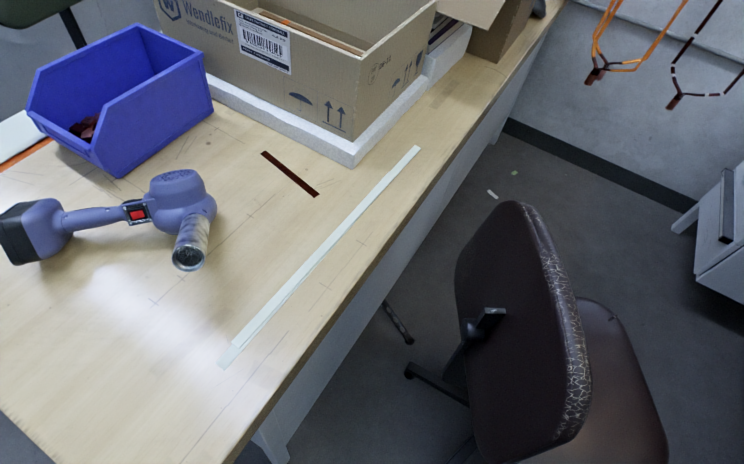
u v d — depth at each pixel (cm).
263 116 74.7
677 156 182.6
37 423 43.4
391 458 120.7
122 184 64.4
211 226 61.5
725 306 167.9
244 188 66.7
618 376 91.3
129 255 57.0
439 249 169.2
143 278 55.1
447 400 132.7
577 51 175.9
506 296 64.4
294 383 75.8
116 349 49.1
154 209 54.5
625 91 176.3
